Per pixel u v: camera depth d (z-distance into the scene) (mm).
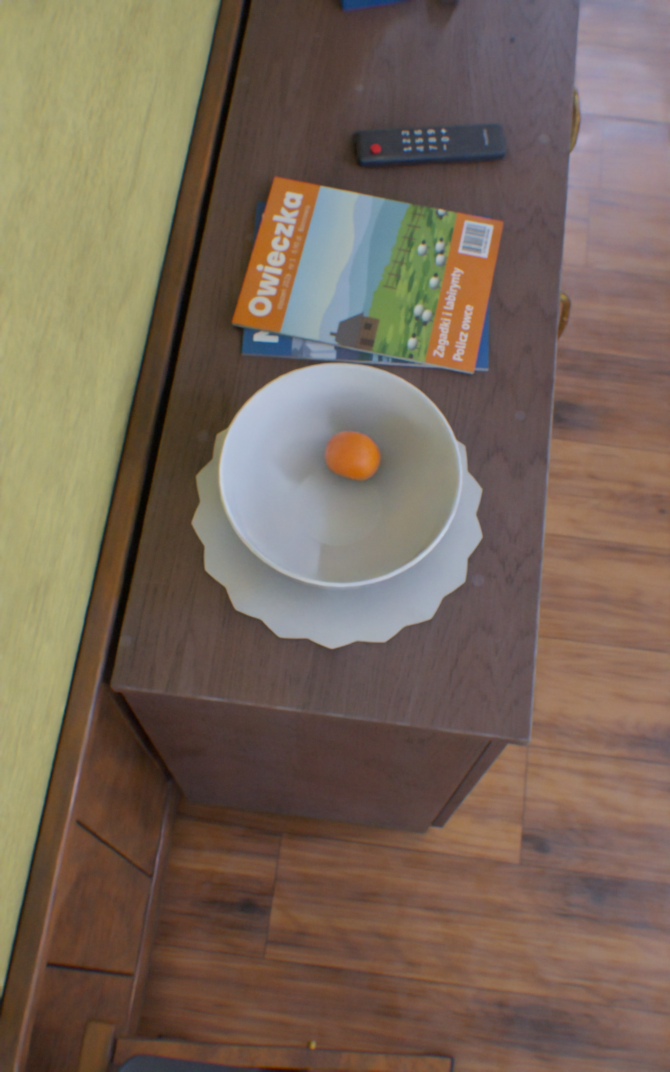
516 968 1818
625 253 2326
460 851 1882
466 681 1166
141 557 1206
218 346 1302
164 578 1198
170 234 1362
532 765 1937
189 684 1157
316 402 1224
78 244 989
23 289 860
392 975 1808
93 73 969
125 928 1569
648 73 2502
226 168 1394
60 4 861
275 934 1826
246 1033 1771
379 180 1394
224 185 1385
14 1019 1038
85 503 1127
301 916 1837
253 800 1797
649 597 2054
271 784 1637
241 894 1847
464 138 1398
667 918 1852
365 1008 1789
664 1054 1778
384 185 1392
